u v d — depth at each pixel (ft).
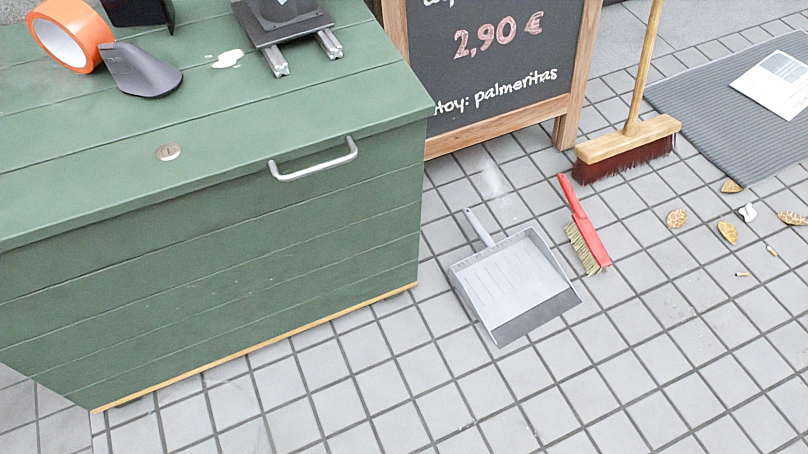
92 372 3.030
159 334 3.019
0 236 2.006
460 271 4.192
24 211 2.074
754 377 3.735
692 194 4.677
